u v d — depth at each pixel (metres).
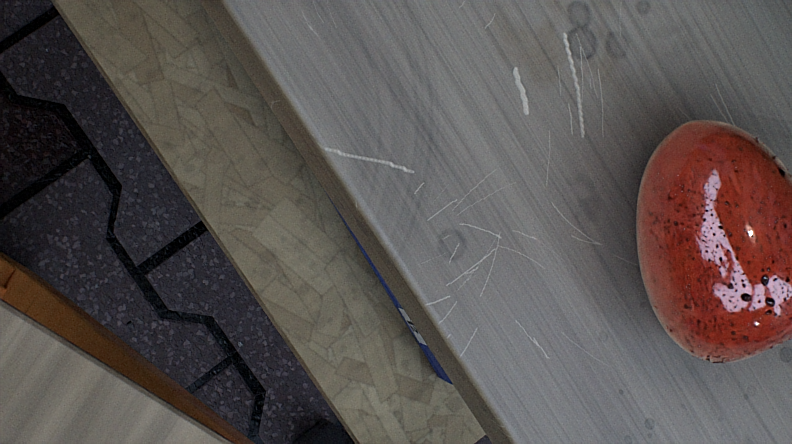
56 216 1.325
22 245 1.318
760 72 0.540
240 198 1.187
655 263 0.501
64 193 1.326
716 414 0.544
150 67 1.159
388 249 0.505
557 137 0.519
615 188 0.526
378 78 0.499
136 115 1.159
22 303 1.094
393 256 0.505
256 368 1.388
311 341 1.212
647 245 0.503
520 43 0.512
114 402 0.553
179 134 1.169
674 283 0.495
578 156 0.522
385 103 0.500
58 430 0.547
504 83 0.512
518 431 0.522
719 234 0.485
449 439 1.252
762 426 0.550
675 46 0.529
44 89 1.315
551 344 0.523
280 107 0.503
